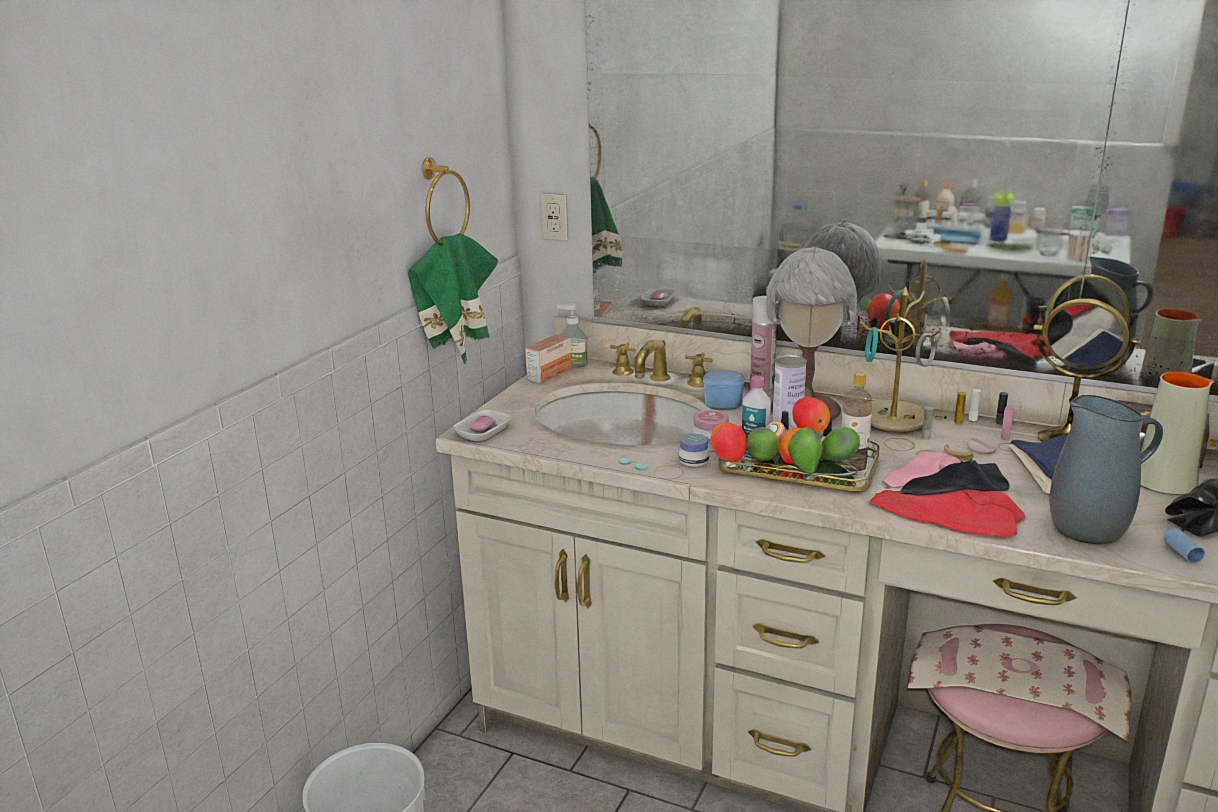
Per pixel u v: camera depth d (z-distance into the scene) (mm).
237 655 1926
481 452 2204
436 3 2205
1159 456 1945
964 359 2286
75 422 1544
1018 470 2056
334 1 1918
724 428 2034
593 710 2380
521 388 2503
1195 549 1747
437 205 2319
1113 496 1731
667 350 2575
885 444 2177
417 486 2396
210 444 1786
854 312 2212
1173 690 1978
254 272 1834
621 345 2553
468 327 2376
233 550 1876
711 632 2179
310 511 2057
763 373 2415
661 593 2175
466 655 2729
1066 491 1771
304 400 1992
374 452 2226
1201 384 1933
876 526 1879
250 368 1860
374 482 2240
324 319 2025
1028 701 1988
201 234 1711
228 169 1743
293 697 2095
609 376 2565
